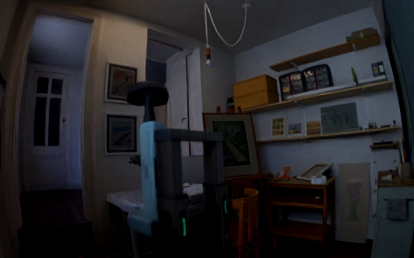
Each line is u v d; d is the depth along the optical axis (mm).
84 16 1612
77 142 3157
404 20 683
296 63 2327
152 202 888
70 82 3121
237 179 1996
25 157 2512
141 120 2001
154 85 974
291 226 2091
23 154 2486
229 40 2709
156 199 880
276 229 2070
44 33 2023
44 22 1817
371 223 1680
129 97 959
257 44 2823
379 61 1671
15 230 1081
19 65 1220
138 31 2046
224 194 1106
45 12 1388
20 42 1208
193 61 2750
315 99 2126
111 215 1610
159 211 852
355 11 1802
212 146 1136
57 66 2971
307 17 2076
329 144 2125
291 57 2483
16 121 1240
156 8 1927
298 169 2402
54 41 2259
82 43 2471
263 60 2808
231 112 2296
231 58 3149
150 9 1932
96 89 1682
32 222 1287
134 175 1887
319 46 2190
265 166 2761
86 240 1448
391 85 1491
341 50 1892
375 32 1508
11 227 1057
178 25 2290
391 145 1601
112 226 1664
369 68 1762
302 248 1830
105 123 1717
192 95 2895
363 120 1836
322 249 1614
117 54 1867
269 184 2109
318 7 1860
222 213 1075
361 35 1620
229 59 3109
